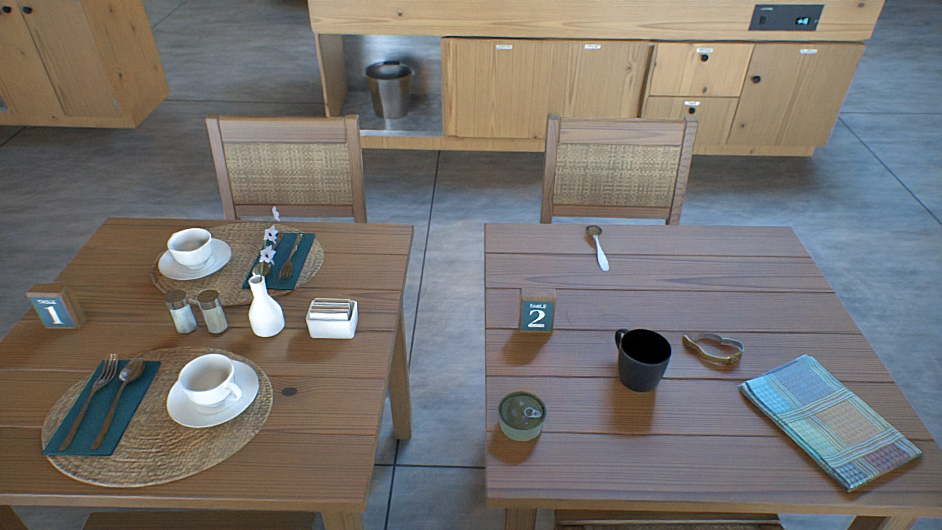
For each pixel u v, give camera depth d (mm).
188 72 4220
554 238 1521
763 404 1118
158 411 1105
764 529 1269
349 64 3591
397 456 1919
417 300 2470
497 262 1446
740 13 2869
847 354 1231
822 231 2856
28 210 2934
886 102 3927
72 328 1264
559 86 3128
